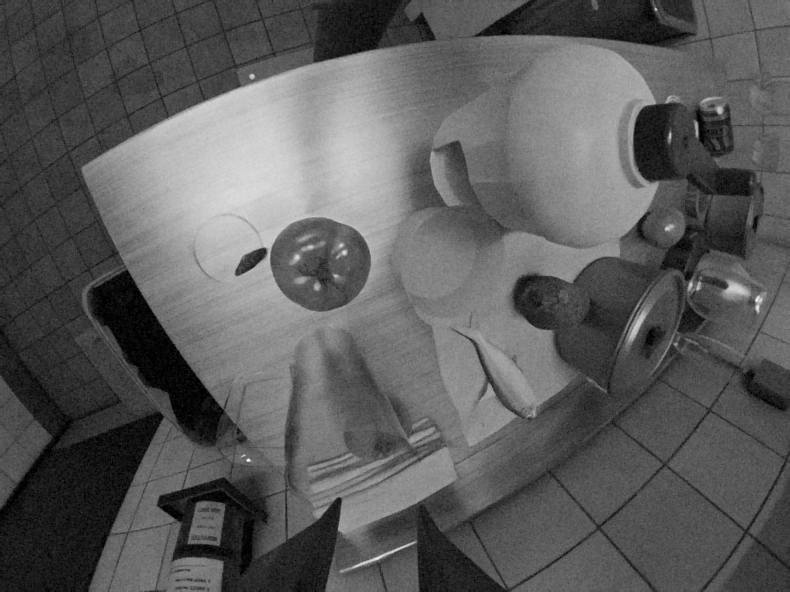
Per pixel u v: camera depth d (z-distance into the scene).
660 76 0.297
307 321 0.265
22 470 0.599
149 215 0.193
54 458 0.713
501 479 0.367
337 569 0.323
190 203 0.201
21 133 0.578
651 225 0.342
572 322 0.287
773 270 0.441
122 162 0.172
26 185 0.649
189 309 0.228
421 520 0.120
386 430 0.264
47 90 0.572
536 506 0.327
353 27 0.321
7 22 0.374
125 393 0.654
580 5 0.580
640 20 0.466
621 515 0.261
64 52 0.548
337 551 0.332
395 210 0.255
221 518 0.335
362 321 0.282
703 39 0.469
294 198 0.226
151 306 0.216
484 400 0.380
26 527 0.392
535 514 0.317
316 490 0.296
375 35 0.354
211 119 0.186
